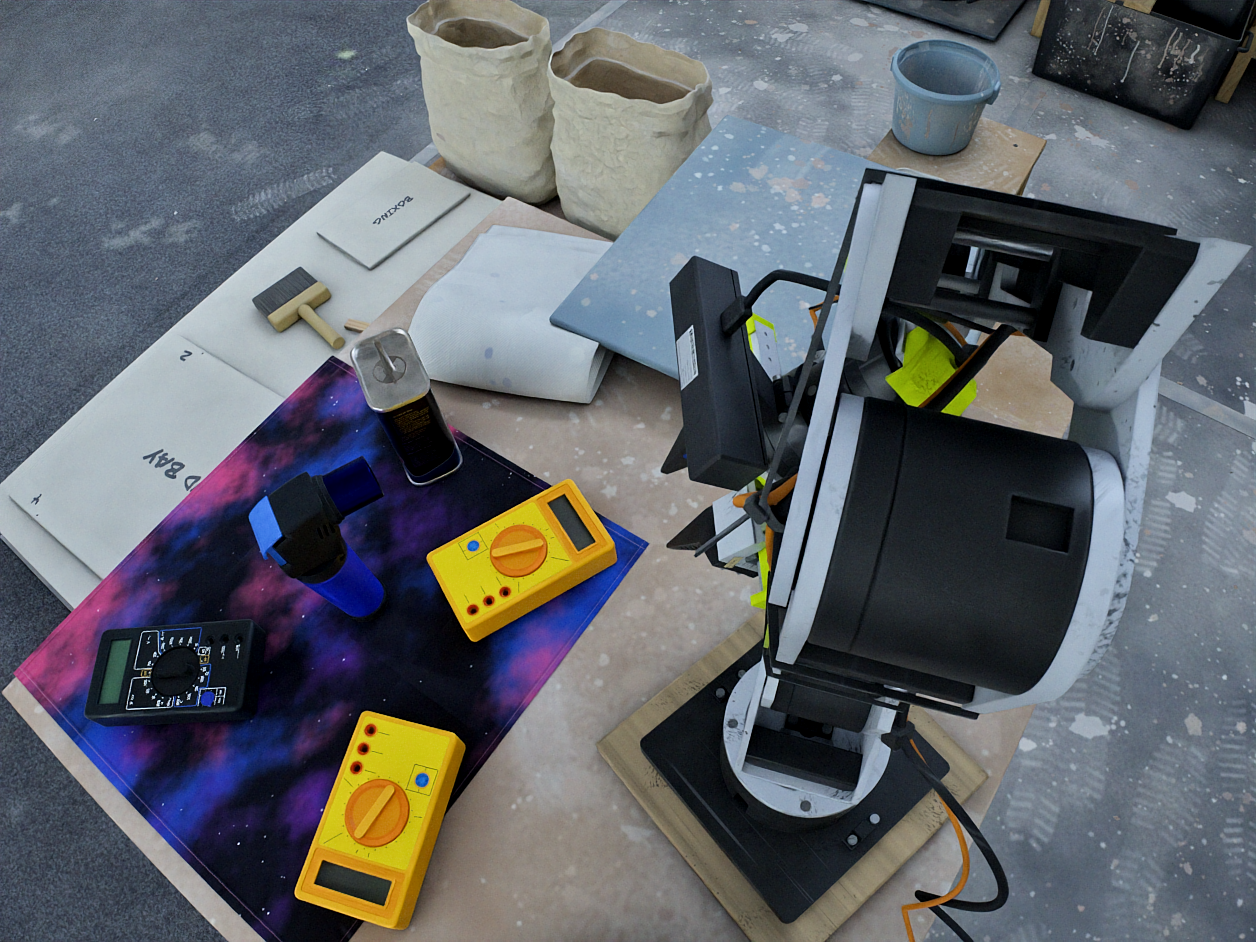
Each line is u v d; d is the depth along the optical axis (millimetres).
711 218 773
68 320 1936
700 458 387
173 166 2234
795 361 677
